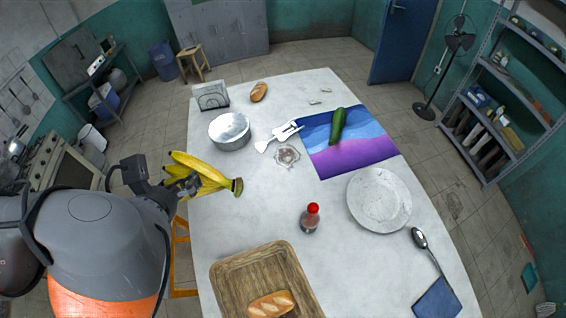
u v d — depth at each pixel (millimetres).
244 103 855
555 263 518
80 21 1335
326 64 2447
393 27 1508
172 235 708
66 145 948
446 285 385
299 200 584
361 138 705
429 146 1599
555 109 543
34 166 614
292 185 614
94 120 1853
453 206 1245
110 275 102
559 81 437
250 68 2459
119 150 1763
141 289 125
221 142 643
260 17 2160
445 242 465
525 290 664
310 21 2730
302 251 499
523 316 537
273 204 581
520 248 894
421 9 1344
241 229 540
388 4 1288
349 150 676
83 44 1147
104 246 102
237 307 407
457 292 370
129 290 112
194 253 498
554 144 610
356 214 526
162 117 2004
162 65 2233
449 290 375
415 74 2086
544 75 558
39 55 806
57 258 74
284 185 615
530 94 707
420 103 1934
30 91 774
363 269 458
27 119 770
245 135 678
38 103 899
